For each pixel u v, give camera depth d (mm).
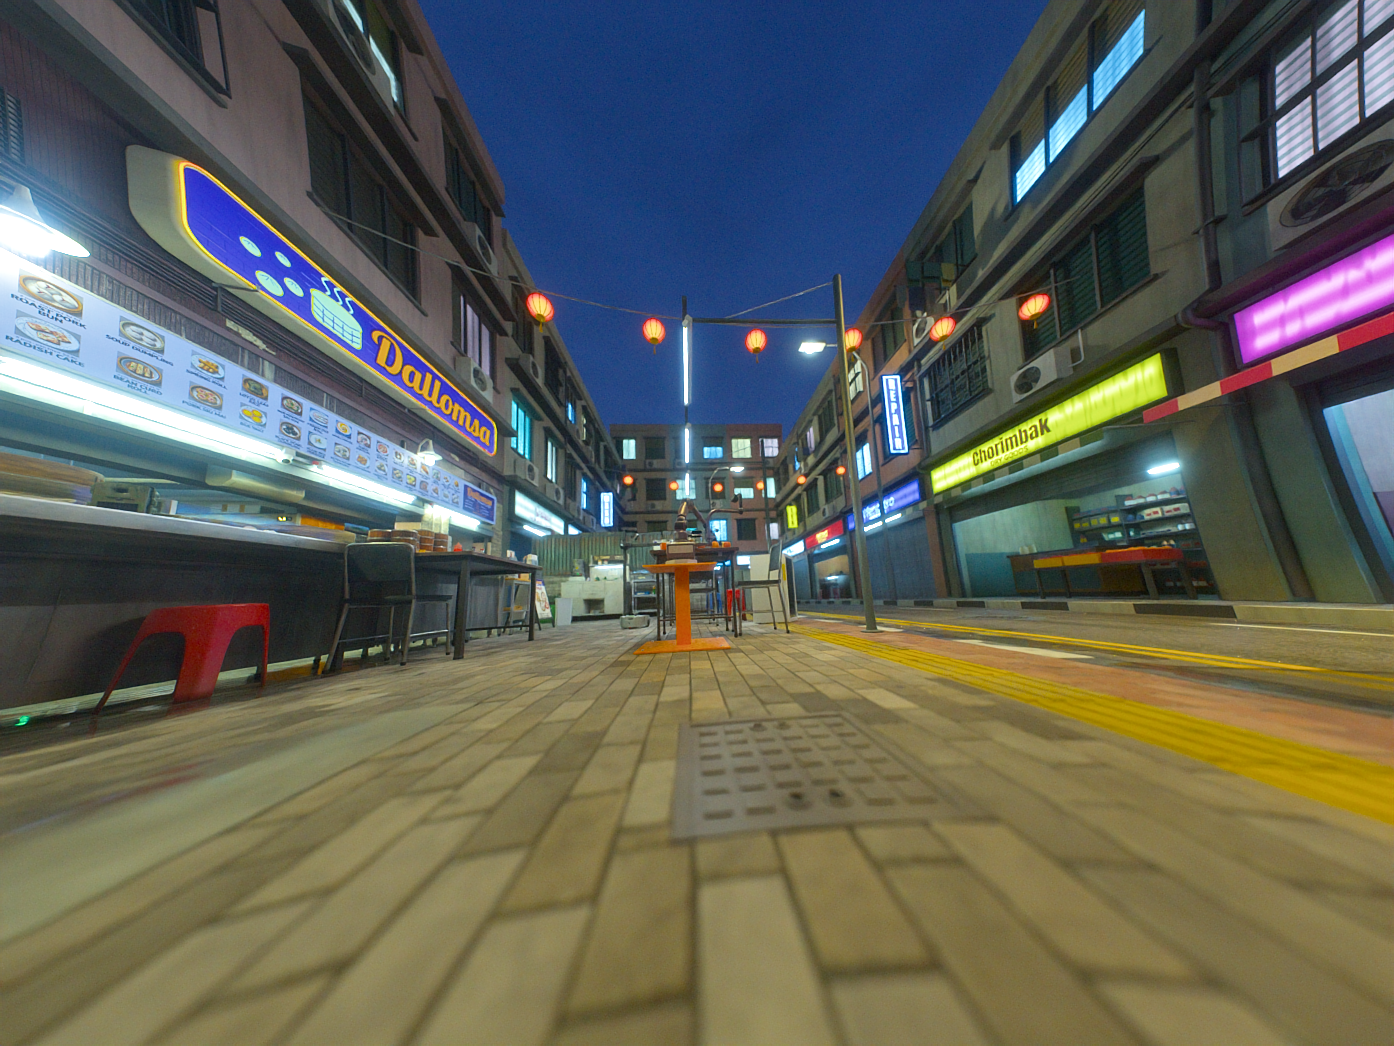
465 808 607
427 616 3479
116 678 1950
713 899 395
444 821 581
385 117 5983
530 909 407
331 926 431
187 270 3842
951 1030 297
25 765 1253
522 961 355
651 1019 303
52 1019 415
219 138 4302
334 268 4741
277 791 772
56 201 3321
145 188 3650
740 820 513
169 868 595
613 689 1326
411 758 842
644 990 321
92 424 3364
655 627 4579
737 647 2290
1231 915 415
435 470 6206
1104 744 773
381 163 5939
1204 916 409
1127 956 360
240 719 1441
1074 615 4054
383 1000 348
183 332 3737
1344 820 596
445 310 7069
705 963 336
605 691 1310
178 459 4444
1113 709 990
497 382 8663
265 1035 348
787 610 4180
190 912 500
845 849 457
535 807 585
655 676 1505
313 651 2732
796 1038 289
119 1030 386
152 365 3434
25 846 748
